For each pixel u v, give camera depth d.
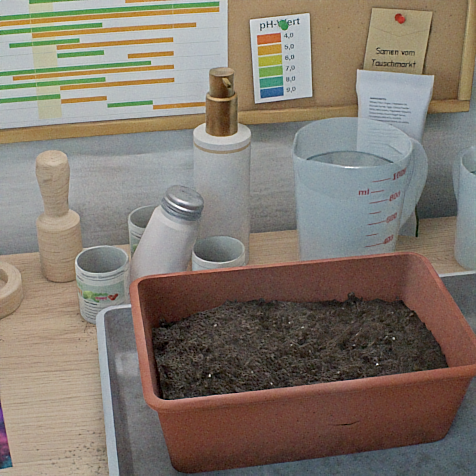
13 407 0.790
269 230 1.064
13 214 0.996
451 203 1.089
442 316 0.773
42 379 0.822
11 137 0.935
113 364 0.815
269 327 0.790
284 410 0.688
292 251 1.005
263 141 1.004
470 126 1.039
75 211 1.007
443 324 0.770
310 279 0.818
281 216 1.057
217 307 0.806
